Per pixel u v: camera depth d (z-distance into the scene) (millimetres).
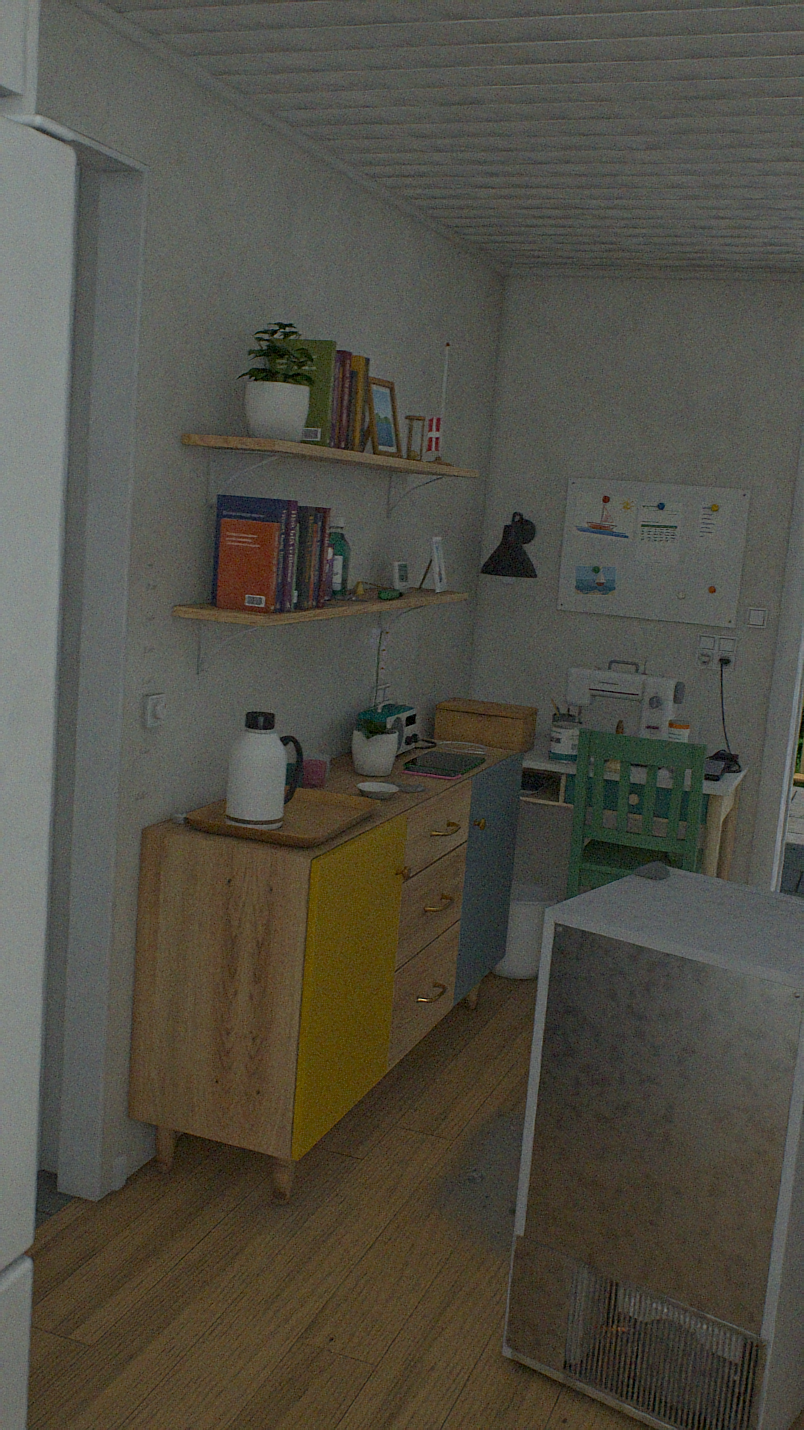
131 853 2884
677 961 2225
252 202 3017
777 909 2469
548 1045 2380
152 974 2939
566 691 4494
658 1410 2337
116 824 2814
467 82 2675
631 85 2613
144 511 2762
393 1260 2799
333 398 3135
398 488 4058
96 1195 2930
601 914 2352
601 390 4673
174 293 2764
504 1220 2988
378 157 3321
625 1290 2328
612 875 4269
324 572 3135
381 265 3730
